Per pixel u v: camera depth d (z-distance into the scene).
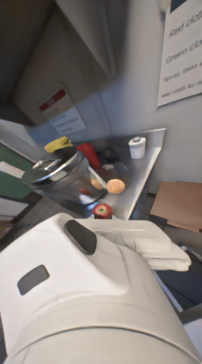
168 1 0.163
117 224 0.153
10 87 0.410
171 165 0.528
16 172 0.533
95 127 0.483
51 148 0.497
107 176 0.421
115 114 0.383
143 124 0.377
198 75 0.221
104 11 0.191
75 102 0.400
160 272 0.687
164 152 0.464
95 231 0.113
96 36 0.203
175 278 0.643
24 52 0.277
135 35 0.206
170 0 0.162
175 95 0.265
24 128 0.769
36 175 0.199
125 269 0.051
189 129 0.333
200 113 0.283
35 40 0.259
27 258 0.051
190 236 0.755
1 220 1.577
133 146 0.361
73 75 0.315
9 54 0.257
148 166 0.367
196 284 0.596
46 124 0.612
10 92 0.450
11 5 0.168
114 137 0.473
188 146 0.391
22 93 0.459
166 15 0.174
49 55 0.291
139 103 0.318
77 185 0.231
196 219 0.408
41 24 0.227
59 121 0.536
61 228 0.055
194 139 0.357
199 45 0.188
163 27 0.187
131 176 0.365
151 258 0.093
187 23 0.174
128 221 0.166
